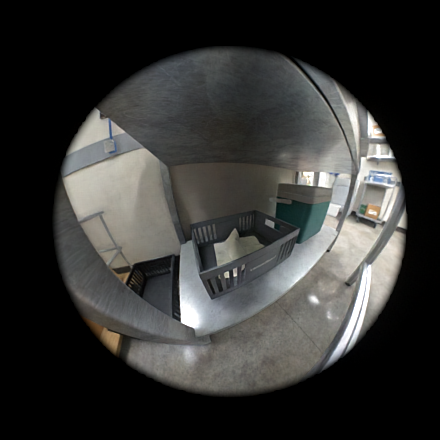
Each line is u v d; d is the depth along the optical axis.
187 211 0.552
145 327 0.054
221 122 0.119
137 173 0.353
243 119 0.112
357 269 0.271
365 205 0.996
